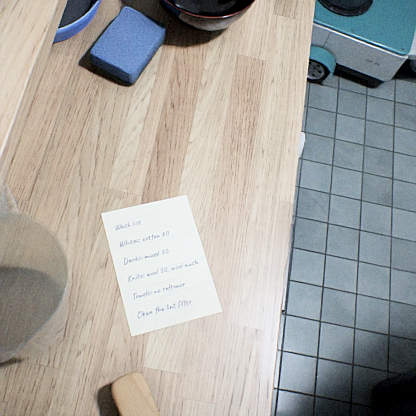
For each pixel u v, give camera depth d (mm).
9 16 355
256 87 777
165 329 626
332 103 1896
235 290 656
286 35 822
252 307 651
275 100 772
